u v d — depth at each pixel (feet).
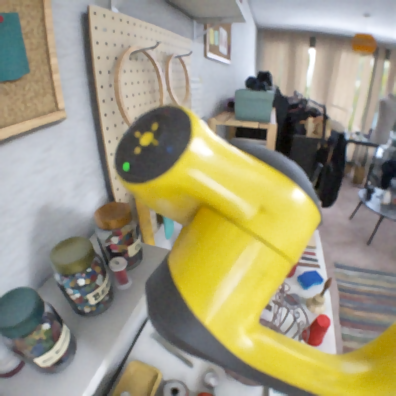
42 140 0.979
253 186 0.506
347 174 11.743
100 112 1.244
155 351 2.124
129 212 1.097
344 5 5.522
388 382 0.358
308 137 5.173
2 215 0.832
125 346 2.108
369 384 0.378
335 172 5.705
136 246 1.166
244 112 3.559
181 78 2.268
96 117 1.321
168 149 0.478
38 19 0.720
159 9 1.678
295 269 2.876
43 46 0.795
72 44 0.987
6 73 0.668
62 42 0.924
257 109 3.470
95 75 1.128
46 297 1.009
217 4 1.842
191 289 0.510
